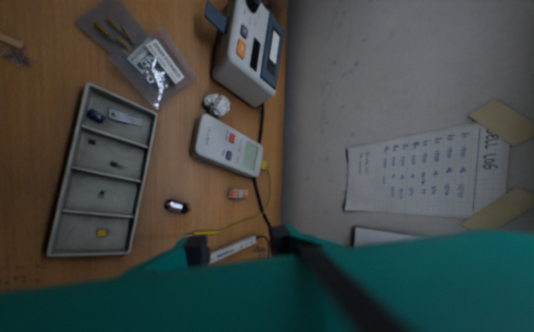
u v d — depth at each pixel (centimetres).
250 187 30.7
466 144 17.9
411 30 21.3
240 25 20.8
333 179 29.4
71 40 15.5
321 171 31.2
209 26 24.0
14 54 13.6
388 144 23.2
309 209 33.3
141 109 18.2
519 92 15.6
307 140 33.5
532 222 15.1
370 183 25.0
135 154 18.9
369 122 25.0
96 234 17.1
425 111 20.4
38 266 15.0
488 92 16.9
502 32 16.2
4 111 13.4
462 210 18.2
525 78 15.3
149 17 19.3
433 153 19.8
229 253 27.1
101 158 17.1
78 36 15.8
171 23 20.8
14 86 13.7
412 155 21.3
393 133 22.8
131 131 18.5
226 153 24.4
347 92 27.4
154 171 20.5
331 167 29.7
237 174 28.6
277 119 34.4
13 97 13.7
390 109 23.1
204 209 25.1
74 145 15.0
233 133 24.9
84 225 16.5
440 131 19.4
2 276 13.8
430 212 20.1
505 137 16.1
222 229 27.3
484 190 17.1
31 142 14.4
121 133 18.0
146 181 20.0
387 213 23.5
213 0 24.2
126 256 19.2
